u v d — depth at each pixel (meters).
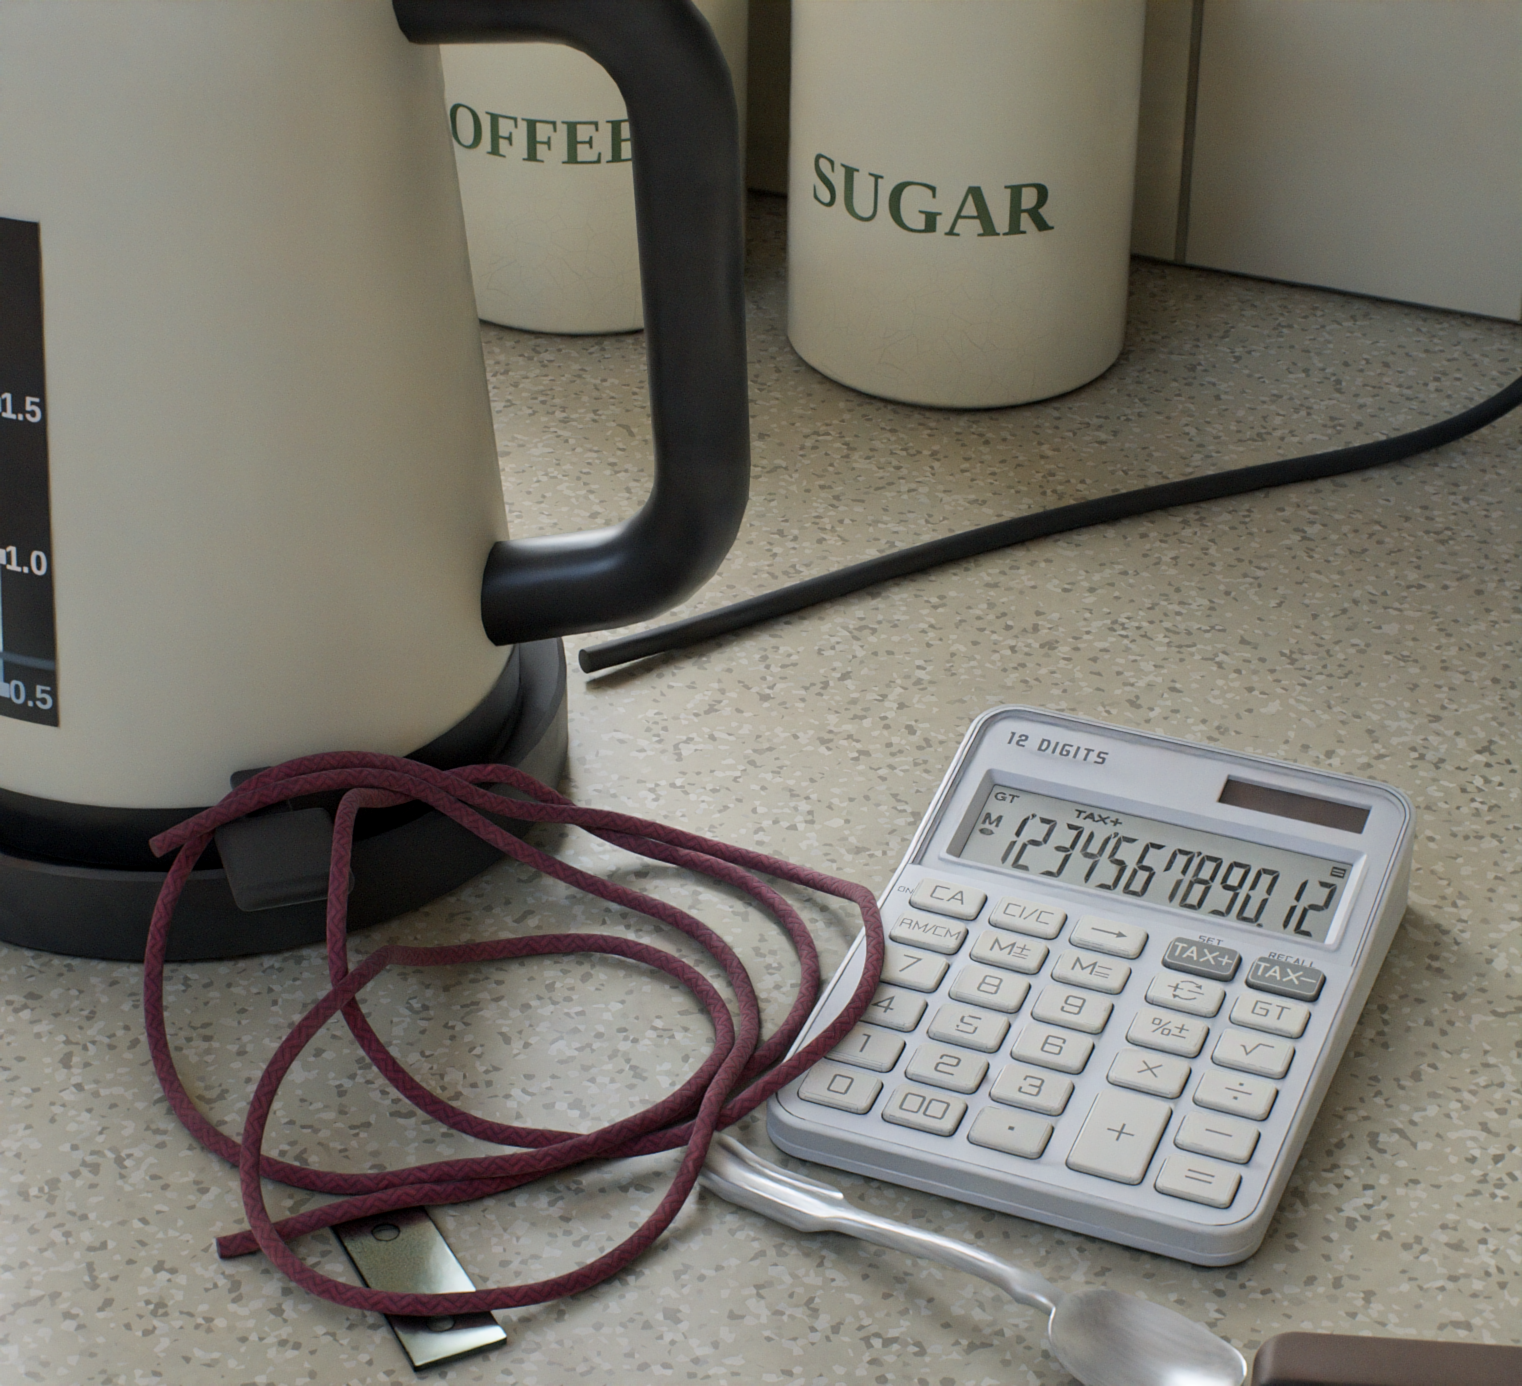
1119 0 1.013
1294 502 1.010
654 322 0.798
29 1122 0.762
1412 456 1.035
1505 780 0.885
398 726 0.821
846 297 1.051
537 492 1.010
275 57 0.750
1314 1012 0.775
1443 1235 0.735
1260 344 1.098
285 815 0.788
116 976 0.808
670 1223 0.732
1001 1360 0.701
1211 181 1.127
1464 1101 0.774
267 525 0.785
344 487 0.792
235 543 0.784
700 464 0.810
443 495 0.817
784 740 0.898
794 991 0.806
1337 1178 0.751
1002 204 1.023
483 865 0.842
